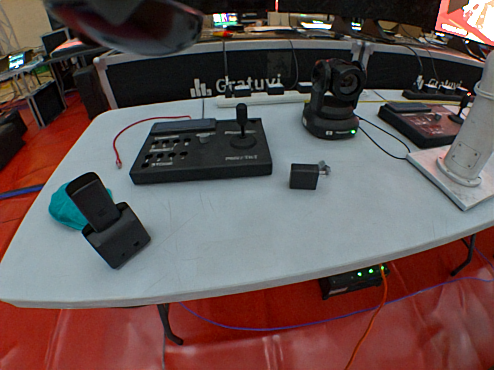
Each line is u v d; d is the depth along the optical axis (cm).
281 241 37.9
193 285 32.2
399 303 93.1
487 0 89.6
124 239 32.7
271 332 87.6
